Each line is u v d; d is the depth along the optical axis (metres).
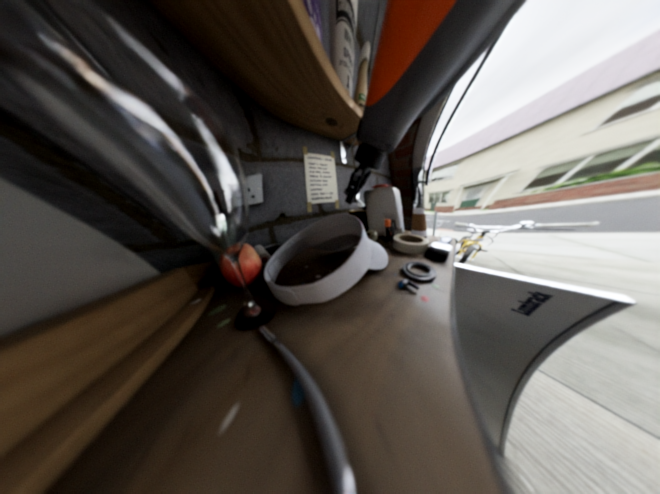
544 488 0.558
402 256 0.284
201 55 0.259
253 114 0.296
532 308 0.338
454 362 0.091
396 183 0.828
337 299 0.178
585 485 0.583
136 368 0.108
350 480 0.062
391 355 0.091
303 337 0.117
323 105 0.300
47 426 0.098
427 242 0.285
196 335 0.127
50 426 0.098
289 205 0.428
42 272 0.121
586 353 0.886
